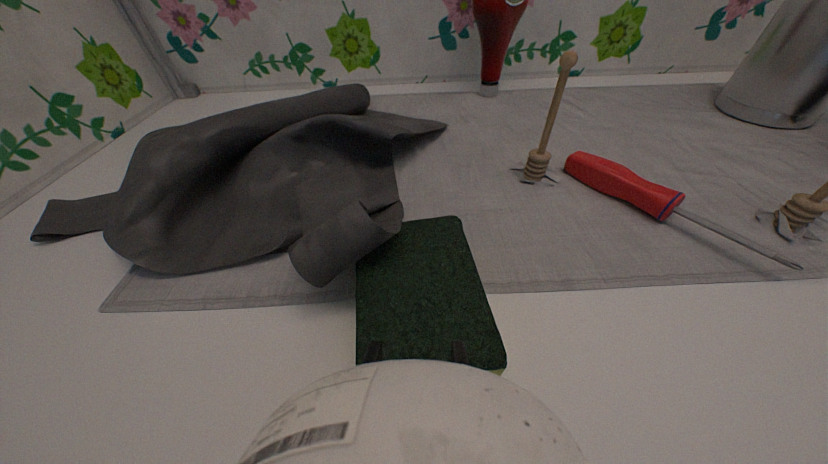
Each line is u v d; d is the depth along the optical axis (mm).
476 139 337
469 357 130
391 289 157
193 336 176
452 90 453
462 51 449
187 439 139
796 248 206
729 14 419
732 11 416
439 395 51
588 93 424
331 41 435
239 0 396
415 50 446
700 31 435
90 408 149
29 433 142
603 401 144
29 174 288
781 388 144
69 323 185
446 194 266
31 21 293
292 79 472
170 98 465
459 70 469
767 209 237
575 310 180
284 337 174
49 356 170
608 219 235
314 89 479
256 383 156
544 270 201
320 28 422
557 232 227
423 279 160
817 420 134
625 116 367
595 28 430
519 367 157
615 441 132
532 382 152
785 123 324
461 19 418
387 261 170
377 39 434
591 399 145
